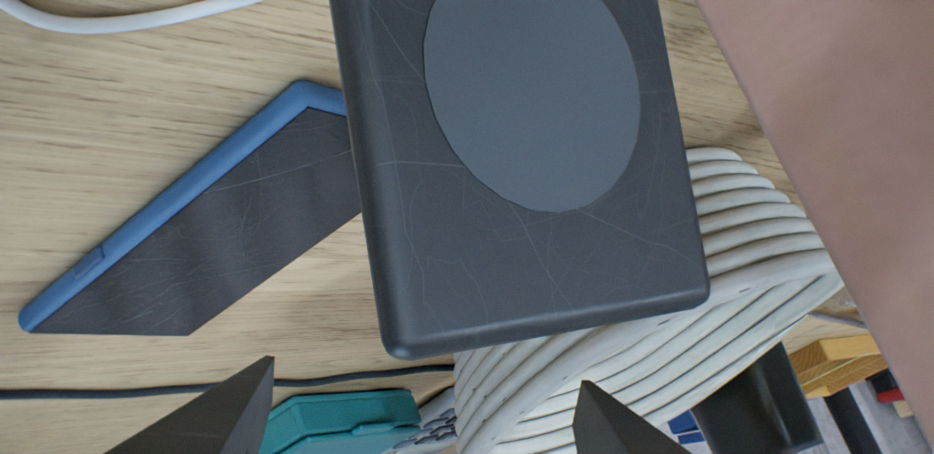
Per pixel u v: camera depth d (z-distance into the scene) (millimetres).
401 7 177
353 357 564
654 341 595
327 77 312
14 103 272
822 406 1491
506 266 180
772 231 430
